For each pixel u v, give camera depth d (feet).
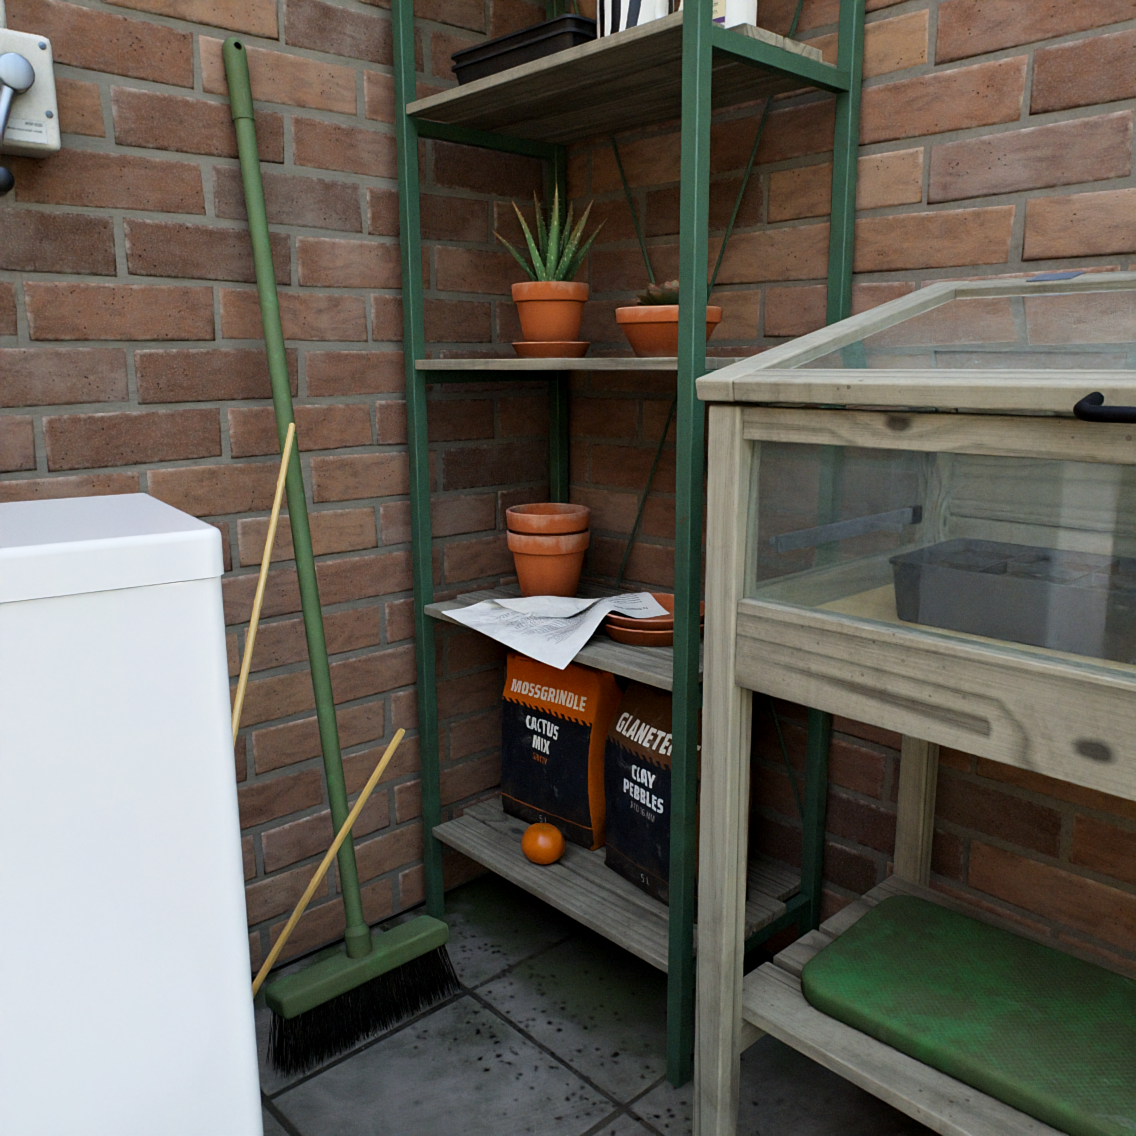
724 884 3.015
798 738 4.534
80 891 1.462
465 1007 4.457
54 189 3.629
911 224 3.797
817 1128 3.748
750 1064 4.092
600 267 5.038
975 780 3.935
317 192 4.334
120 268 3.830
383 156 4.530
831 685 2.641
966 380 2.218
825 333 3.056
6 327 3.589
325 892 4.889
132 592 1.435
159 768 1.499
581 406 5.276
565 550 4.637
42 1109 1.481
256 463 4.326
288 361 4.353
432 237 4.770
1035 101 3.403
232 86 3.930
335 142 4.359
